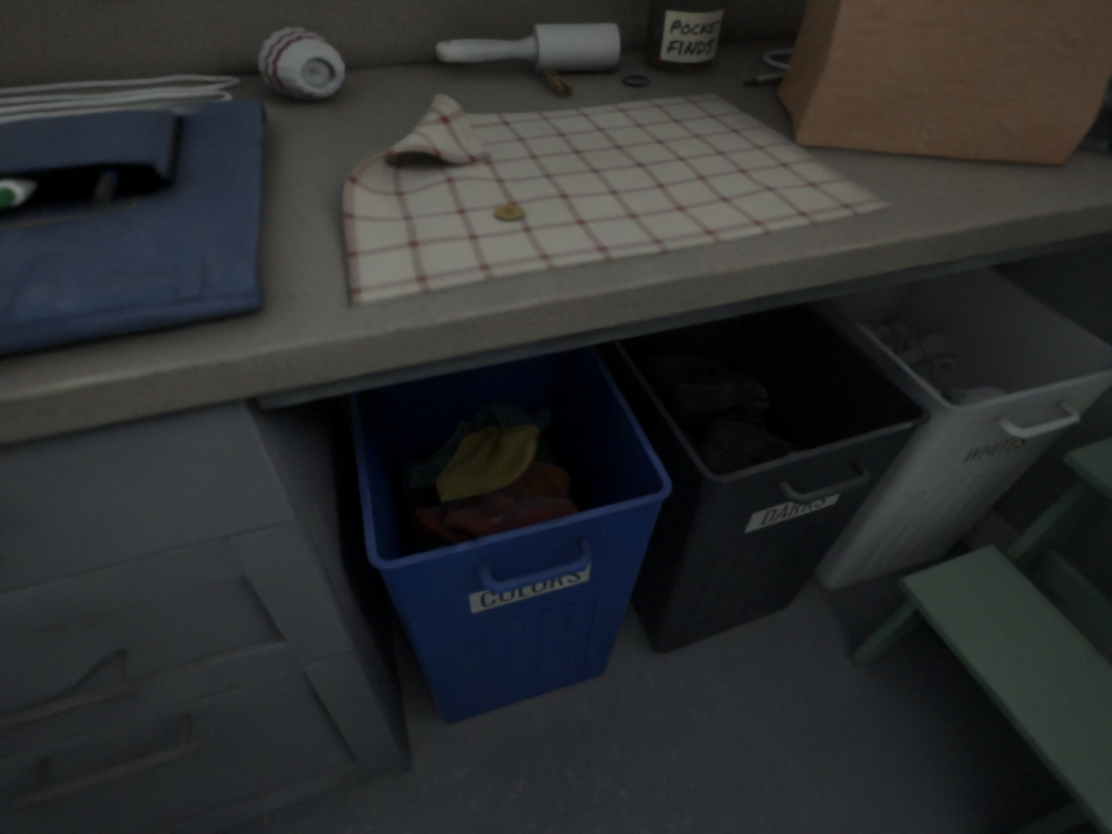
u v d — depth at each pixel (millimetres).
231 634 588
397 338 393
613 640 1021
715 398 1030
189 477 436
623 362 939
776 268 464
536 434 934
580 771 1016
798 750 1047
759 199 523
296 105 664
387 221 477
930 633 1204
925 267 573
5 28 637
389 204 499
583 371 977
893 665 1157
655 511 759
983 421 908
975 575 1017
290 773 837
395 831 951
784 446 951
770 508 866
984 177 576
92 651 538
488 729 1059
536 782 1003
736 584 1033
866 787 1010
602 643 1013
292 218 484
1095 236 630
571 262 443
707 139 622
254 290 375
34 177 434
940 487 1036
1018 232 531
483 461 907
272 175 539
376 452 930
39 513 415
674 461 846
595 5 806
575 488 1133
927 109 579
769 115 681
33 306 350
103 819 748
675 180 550
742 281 461
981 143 591
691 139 621
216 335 376
